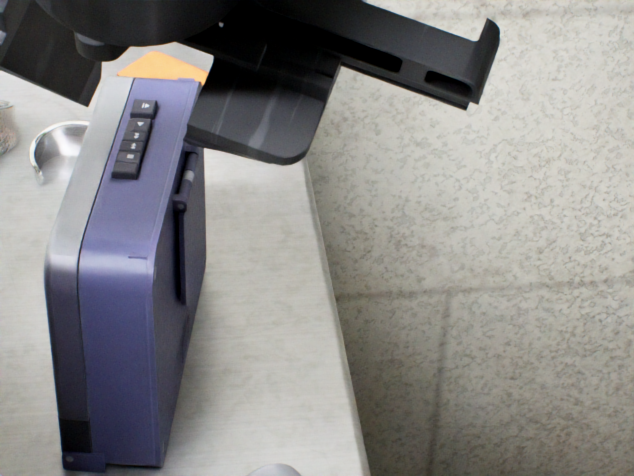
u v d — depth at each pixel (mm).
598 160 929
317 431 528
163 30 333
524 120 904
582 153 924
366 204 928
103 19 328
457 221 945
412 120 894
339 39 357
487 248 962
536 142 915
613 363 1039
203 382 546
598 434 1081
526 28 864
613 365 1040
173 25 332
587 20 866
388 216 936
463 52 348
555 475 1102
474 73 347
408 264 962
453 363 1020
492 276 977
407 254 957
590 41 875
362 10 350
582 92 896
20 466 511
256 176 646
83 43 338
